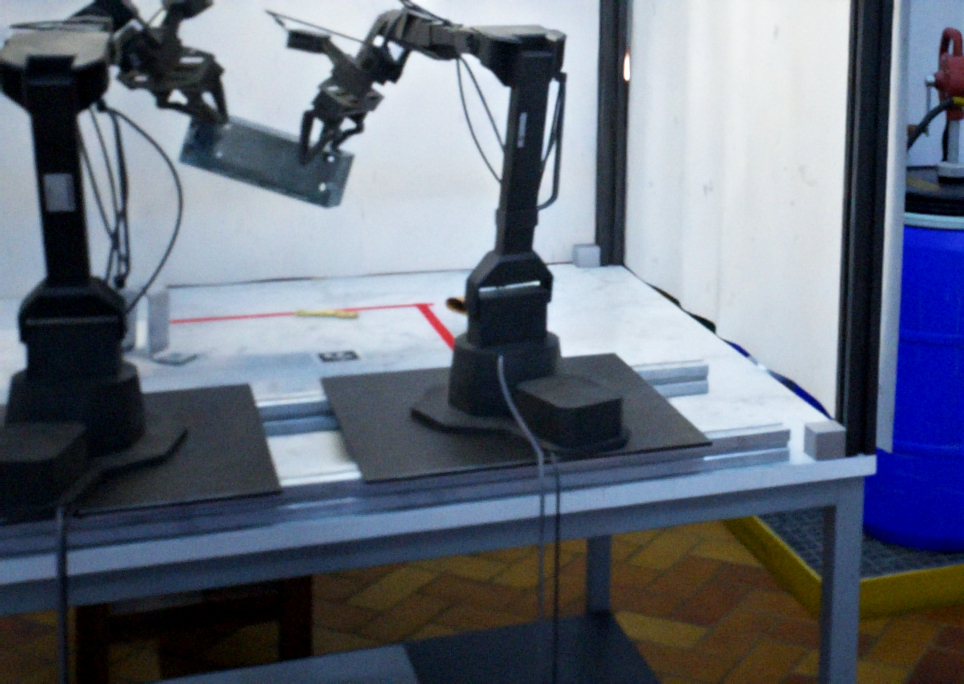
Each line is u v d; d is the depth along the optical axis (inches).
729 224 94.82
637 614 135.63
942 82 145.16
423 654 107.76
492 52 71.23
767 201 89.08
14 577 61.17
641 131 109.19
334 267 106.73
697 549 149.63
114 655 125.06
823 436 75.08
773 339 89.12
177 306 98.11
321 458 73.05
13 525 61.38
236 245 104.11
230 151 84.69
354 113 83.06
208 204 103.11
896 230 75.93
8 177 98.05
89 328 66.87
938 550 142.06
